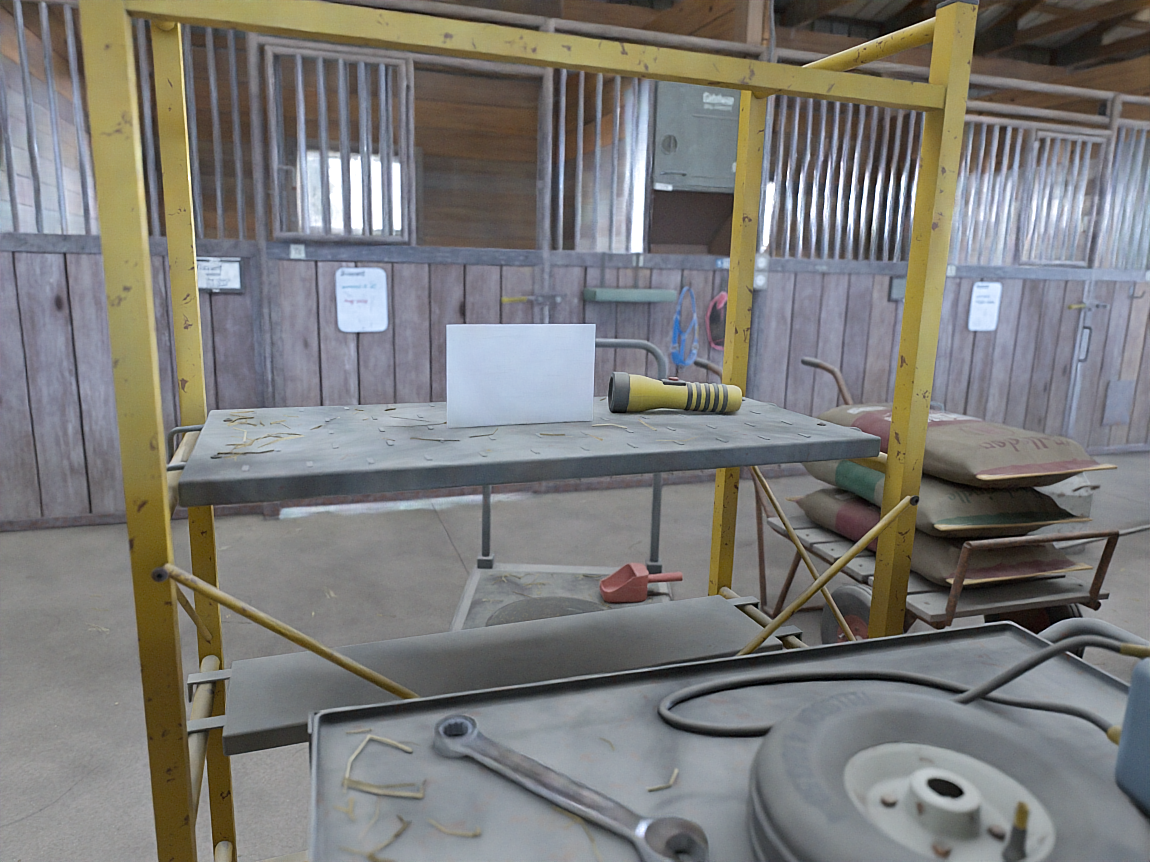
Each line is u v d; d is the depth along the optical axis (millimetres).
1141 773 608
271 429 945
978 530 1985
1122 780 625
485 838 576
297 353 3457
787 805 505
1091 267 4852
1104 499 4202
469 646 1163
